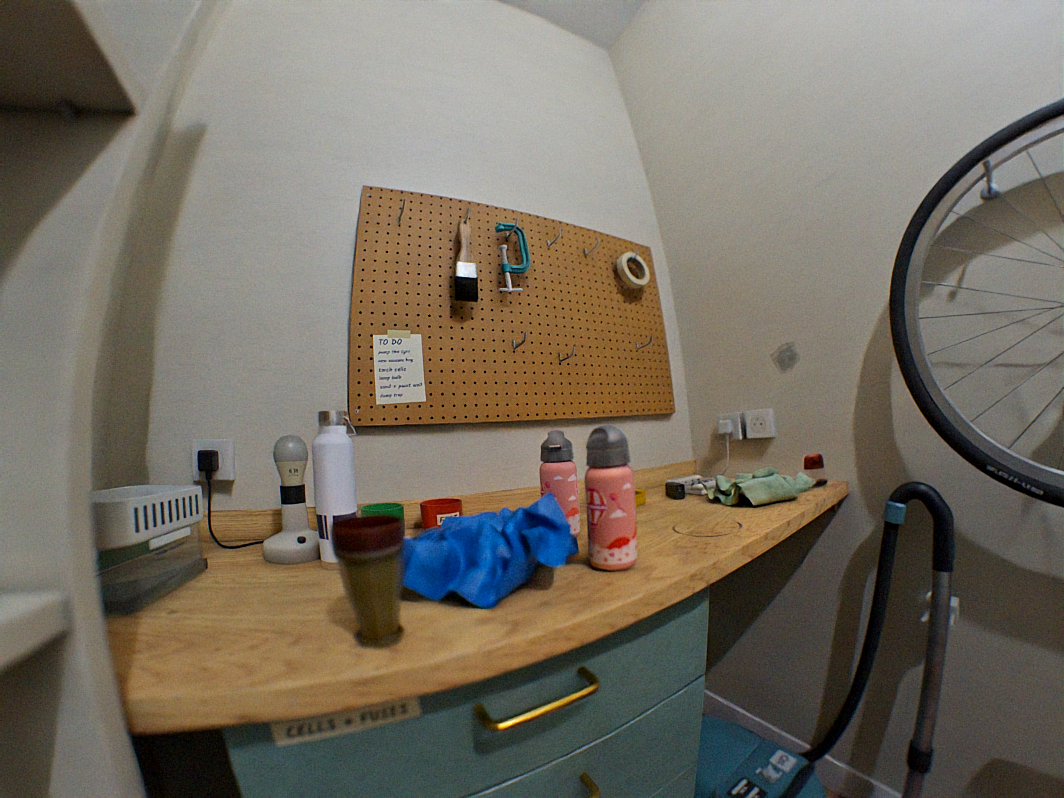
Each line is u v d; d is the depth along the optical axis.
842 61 0.539
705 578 0.381
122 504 0.249
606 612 0.313
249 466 0.588
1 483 0.101
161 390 0.524
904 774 0.411
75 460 0.127
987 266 0.388
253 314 0.623
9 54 0.083
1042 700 0.266
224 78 0.607
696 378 1.099
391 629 0.267
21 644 0.079
